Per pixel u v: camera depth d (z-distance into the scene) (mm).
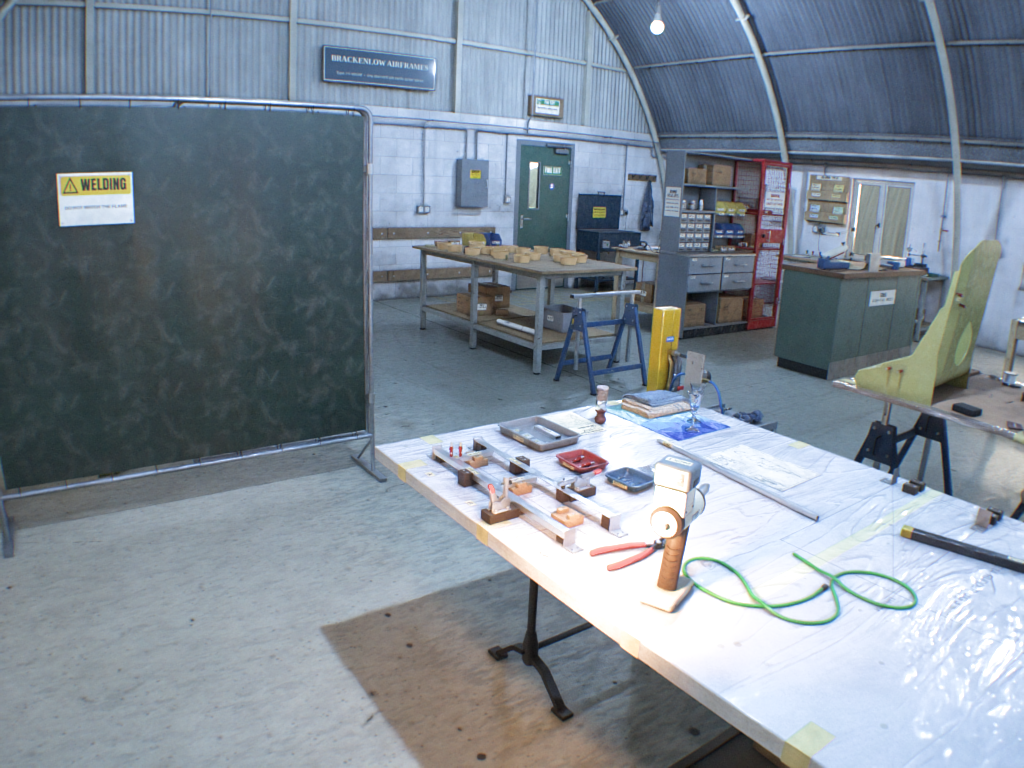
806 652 1219
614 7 9677
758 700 1095
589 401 5218
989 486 3860
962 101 7061
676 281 7410
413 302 9000
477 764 1869
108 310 2827
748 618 1326
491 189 9619
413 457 2060
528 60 9568
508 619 2561
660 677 2262
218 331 3133
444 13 8671
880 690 1108
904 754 958
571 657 2357
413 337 7041
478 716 2059
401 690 2154
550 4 9527
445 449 2132
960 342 2878
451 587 2753
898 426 4913
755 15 8239
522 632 2487
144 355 2959
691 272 7307
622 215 11115
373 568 2858
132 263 2838
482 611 2604
